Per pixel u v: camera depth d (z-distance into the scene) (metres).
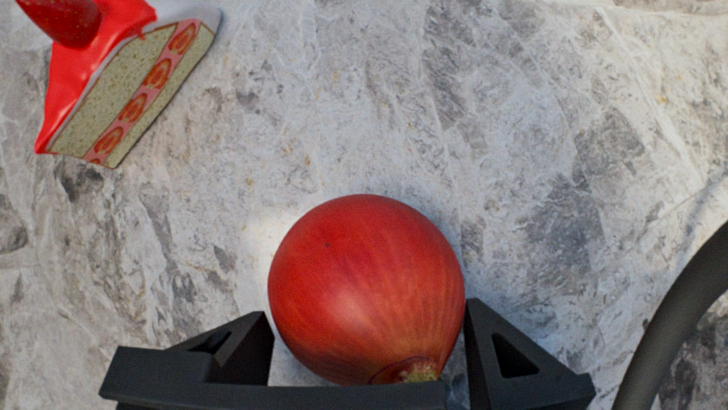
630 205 0.180
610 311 0.176
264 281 0.190
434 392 0.080
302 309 0.119
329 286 0.116
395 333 0.112
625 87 0.185
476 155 0.188
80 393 0.193
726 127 0.178
